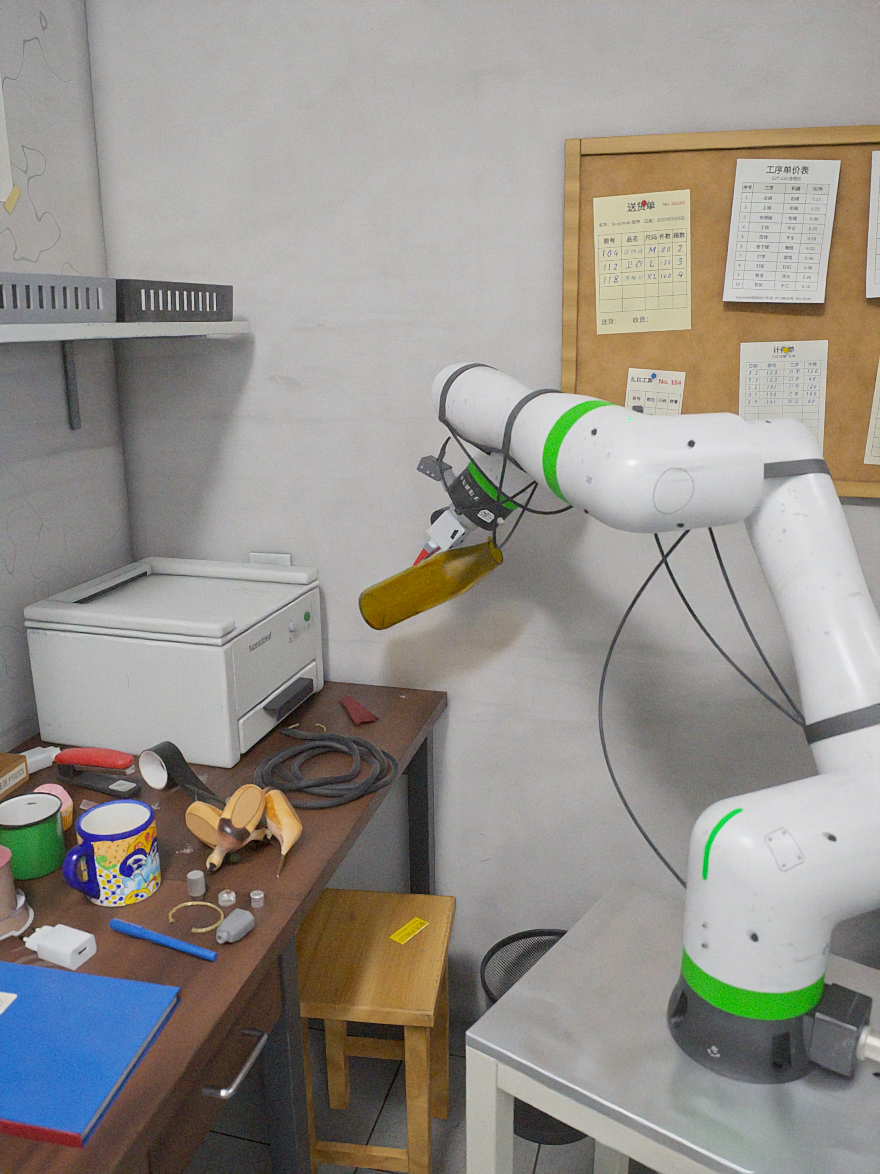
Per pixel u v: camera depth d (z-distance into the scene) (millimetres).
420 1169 1468
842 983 1005
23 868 1169
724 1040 882
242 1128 1716
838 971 1024
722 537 1589
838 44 1360
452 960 1952
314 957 1496
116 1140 791
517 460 1167
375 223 1605
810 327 1455
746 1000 864
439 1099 1722
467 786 1837
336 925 1576
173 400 1790
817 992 878
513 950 1808
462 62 1502
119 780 1422
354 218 1612
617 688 1706
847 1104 845
